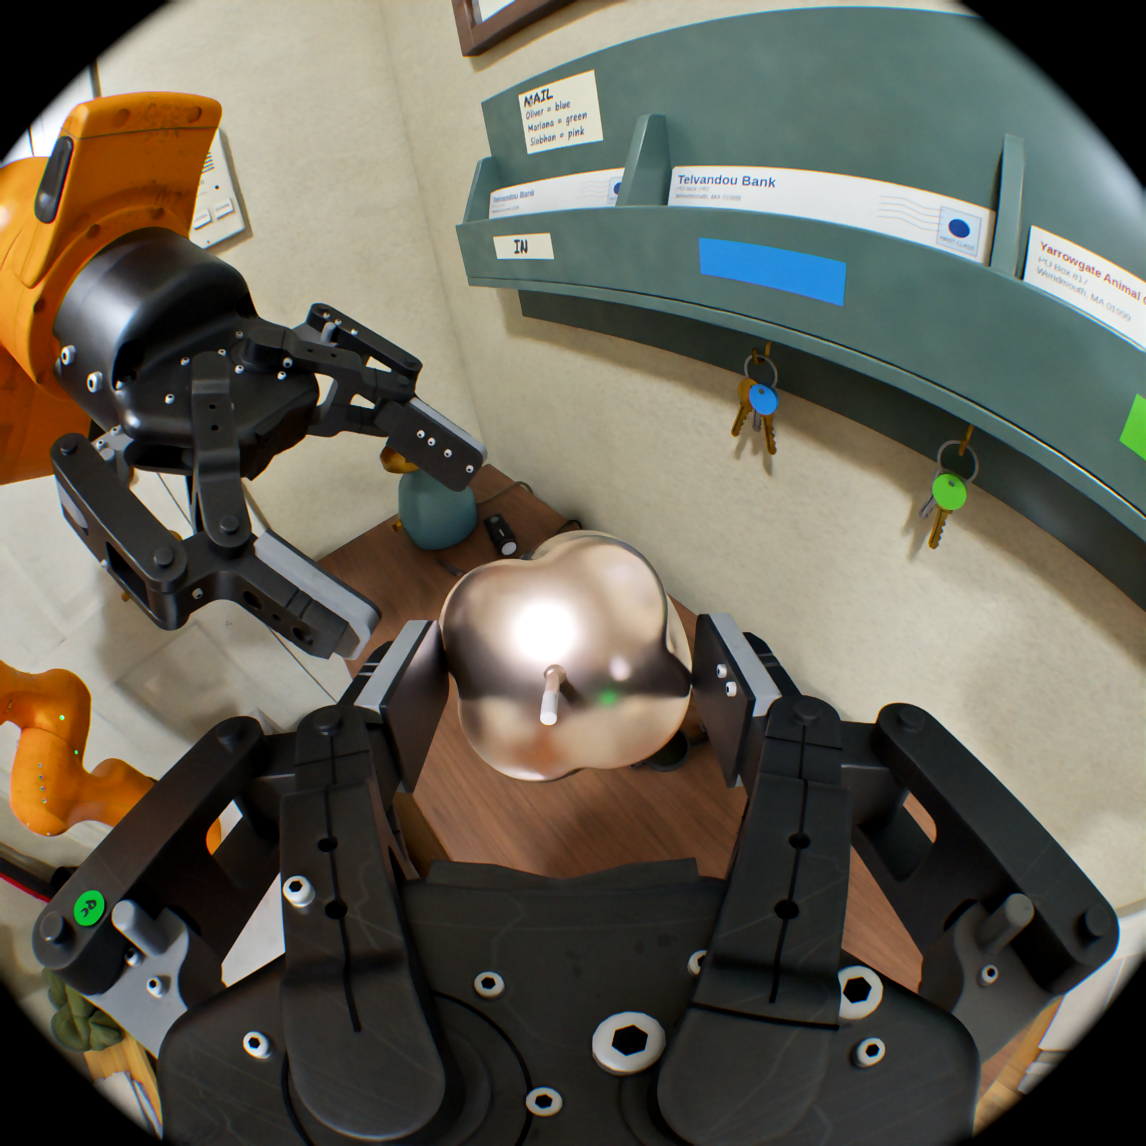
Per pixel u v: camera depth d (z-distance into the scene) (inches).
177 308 3.69
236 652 32.06
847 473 12.93
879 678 15.67
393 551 29.81
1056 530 7.03
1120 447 3.65
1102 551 5.88
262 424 4.58
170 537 3.20
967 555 10.28
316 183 18.60
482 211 16.99
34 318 2.51
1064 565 7.36
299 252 20.82
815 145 6.88
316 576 4.10
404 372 6.84
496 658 4.21
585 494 28.32
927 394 7.05
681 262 10.21
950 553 10.81
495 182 16.35
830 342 8.39
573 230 12.31
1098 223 2.53
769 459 15.47
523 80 11.62
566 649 4.09
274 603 3.88
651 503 23.18
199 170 3.53
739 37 5.58
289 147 15.99
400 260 25.12
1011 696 10.21
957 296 5.32
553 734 4.15
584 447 25.45
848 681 17.34
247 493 27.13
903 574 12.76
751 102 7.09
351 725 2.71
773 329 9.38
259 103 12.75
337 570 29.40
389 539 30.78
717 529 20.03
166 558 3.05
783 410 13.78
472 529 29.58
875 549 13.36
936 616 12.17
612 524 27.60
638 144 9.57
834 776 2.10
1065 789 8.43
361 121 17.33
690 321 14.19
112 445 3.29
